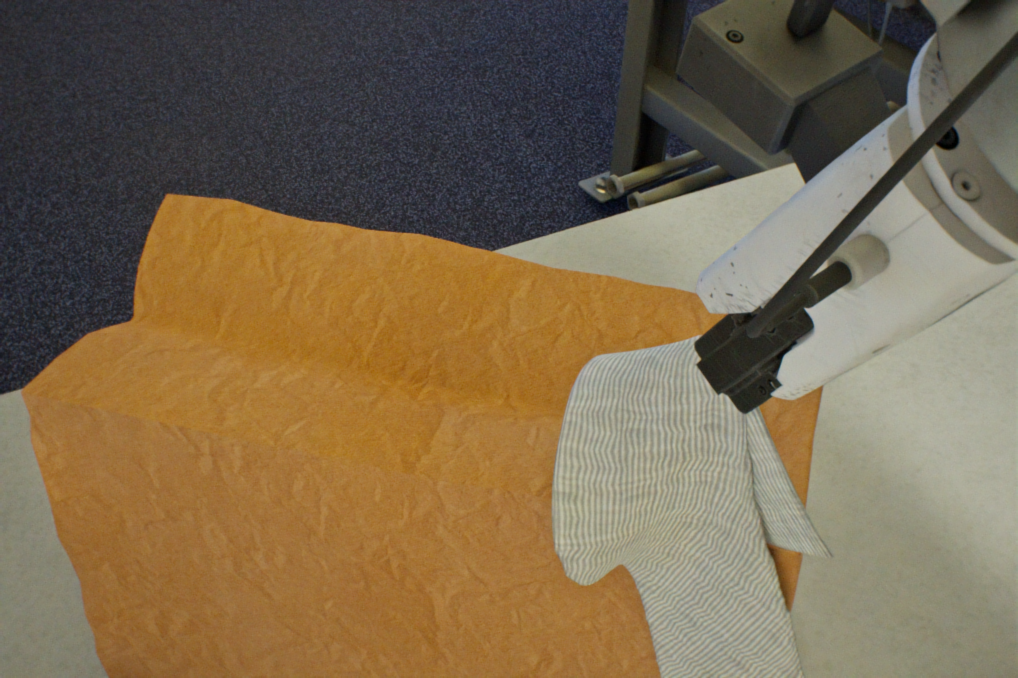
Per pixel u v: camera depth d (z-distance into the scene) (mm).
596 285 685
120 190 2434
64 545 685
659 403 512
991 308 1059
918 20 2882
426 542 611
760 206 1158
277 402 626
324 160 2502
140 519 662
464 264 689
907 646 826
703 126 2167
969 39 298
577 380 534
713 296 400
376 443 605
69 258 2290
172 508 648
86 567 699
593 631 640
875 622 840
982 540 888
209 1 2949
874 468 935
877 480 926
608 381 525
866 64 396
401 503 602
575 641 647
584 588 615
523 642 650
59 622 841
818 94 387
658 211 1153
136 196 2420
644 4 2170
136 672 763
